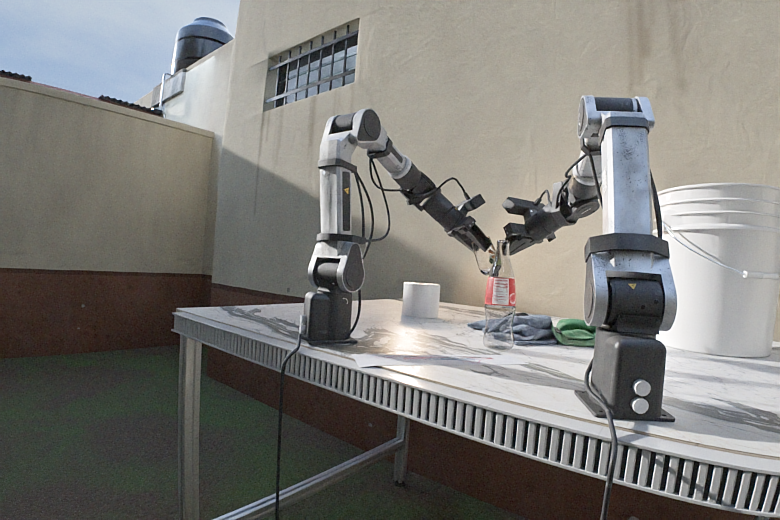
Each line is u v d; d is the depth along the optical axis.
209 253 4.153
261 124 2.823
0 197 2.801
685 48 1.275
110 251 3.520
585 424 0.406
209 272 4.135
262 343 0.716
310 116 2.489
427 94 1.948
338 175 0.723
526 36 1.645
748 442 0.343
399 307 1.395
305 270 2.448
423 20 1.983
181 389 0.996
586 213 0.800
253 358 0.732
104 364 3.115
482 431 0.457
